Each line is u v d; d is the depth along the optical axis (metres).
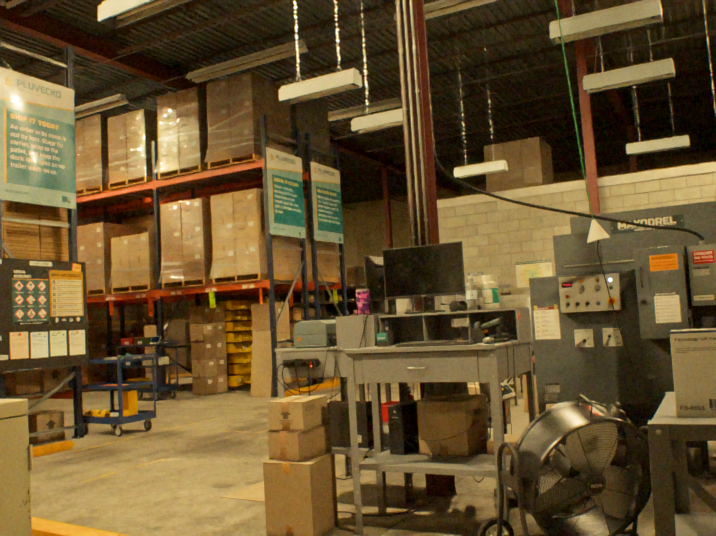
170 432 8.031
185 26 11.587
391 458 3.993
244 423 8.454
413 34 4.741
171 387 11.861
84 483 5.509
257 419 8.748
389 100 14.443
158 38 11.005
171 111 12.525
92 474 5.849
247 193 11.622
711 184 11.031
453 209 13.142
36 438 7.678
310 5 11.120
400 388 4.501
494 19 11.987
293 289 12.875
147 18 11.137
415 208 4.715
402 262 4.342
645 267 4.506
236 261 11.681
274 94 12.277
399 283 4.347
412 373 3.709
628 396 4.815
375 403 4.262
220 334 12.677
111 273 13.368
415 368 3.662
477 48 12.286
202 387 12.208
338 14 11.543
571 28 5.159
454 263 4.177
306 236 12.830
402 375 3.736
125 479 5.591
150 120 12.989
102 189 13.321
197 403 10.958
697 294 4.445
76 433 8.319
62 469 6.126
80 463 6.374
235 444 6.992
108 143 13.566
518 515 4.016
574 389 4.995
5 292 7.181
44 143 7.813
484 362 3.522
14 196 7.428
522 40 13.001
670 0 11.609
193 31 11.773
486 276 4.049
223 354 12.696
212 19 10.505
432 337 4.283
